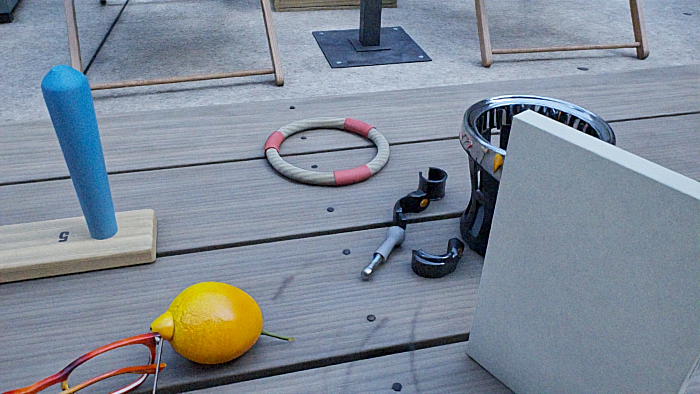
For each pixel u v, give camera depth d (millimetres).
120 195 580
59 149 650
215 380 406
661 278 284
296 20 2264
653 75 858
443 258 484
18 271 470
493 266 371
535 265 343
